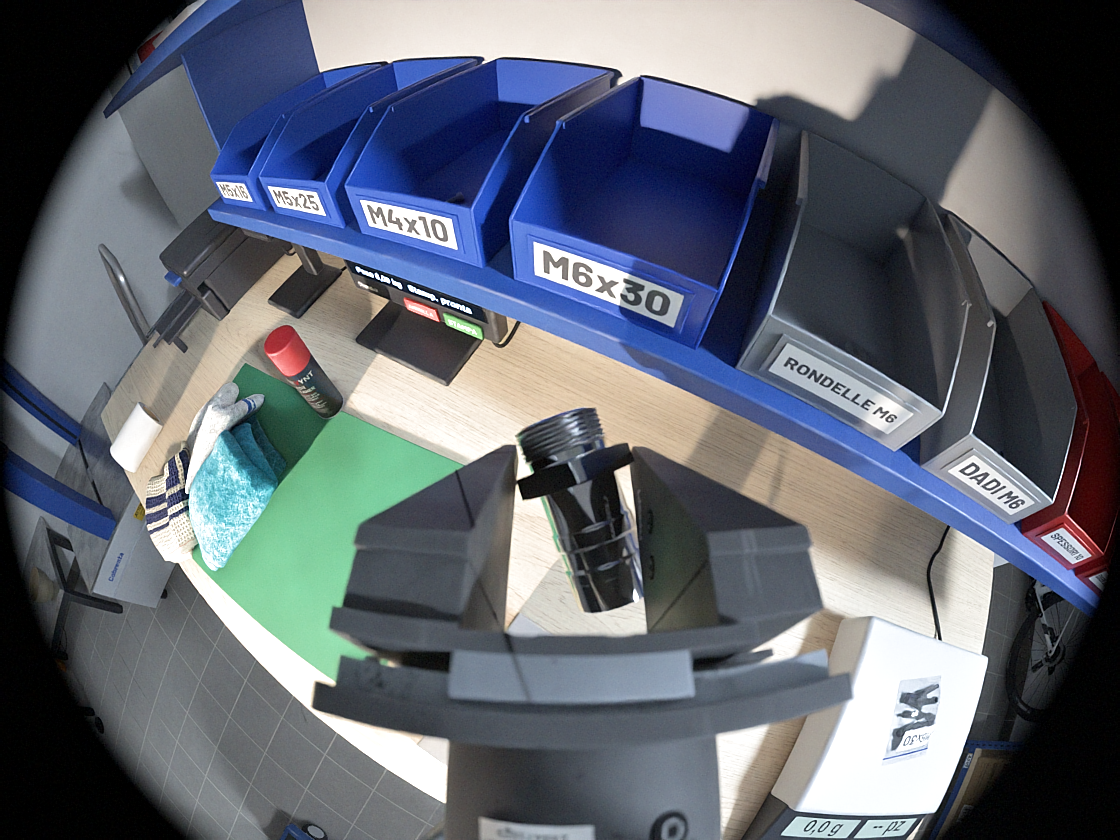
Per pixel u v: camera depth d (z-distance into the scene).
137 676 0.861
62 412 0.832
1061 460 0.125
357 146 0.244
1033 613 0.886
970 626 0.350
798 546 0.075
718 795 0.055
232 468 0.392
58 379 0.816
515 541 0.436
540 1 0.226
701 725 0.051
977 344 0.156
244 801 0.721
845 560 0.419
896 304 0.240
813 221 0.287
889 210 0.234
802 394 0.205
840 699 0.051
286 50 0.284
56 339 0.756
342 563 0.411
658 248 0.260
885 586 0.398
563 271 0.219
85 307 0.878
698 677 0.062
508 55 0.286
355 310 0.591
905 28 0.113
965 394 0.160
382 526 0.077
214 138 0.281
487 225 0.231
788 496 0.461
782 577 0.073
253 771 0.807
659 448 0.490
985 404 0.211
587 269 0.209
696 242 0.265
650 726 0.052
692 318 0.204
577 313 0.233
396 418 0.503
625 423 0.505
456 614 0.068
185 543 0.382
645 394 0.525
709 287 0.183
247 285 0.609
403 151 0.262
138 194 0.924
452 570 0.074
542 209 0.230
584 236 0.263
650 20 0.214
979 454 0.150
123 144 0.702
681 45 0.224
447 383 0.518
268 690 0.989
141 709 0.784
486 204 0.219
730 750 0.321
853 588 0.401
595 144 0.250
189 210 1.027
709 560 0.076
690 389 0.229
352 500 0.447
